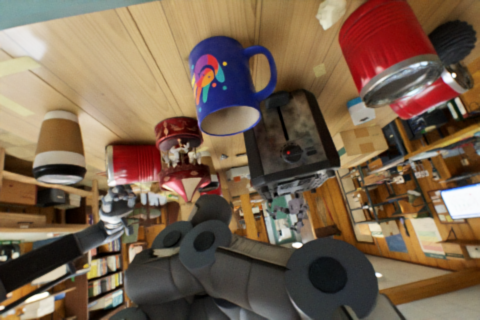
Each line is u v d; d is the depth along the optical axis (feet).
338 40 1.043
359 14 0.899
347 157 2.350
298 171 1.195
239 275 0.173
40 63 0.862
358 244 18.750
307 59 1.170
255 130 1.299
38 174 1.008
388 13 0.840
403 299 8.410
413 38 0.800
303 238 18.933
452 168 8.346
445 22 1.110
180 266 0.203
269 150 1.251
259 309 0.165
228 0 0.782
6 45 0.764
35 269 1.763
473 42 1.040
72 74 0.945
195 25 0.849
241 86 0.860
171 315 0.218
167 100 1.258
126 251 15.920
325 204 20.159
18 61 0.830
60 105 1.110
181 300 0.232
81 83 1.003
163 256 0.222
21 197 7.385
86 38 0.805
